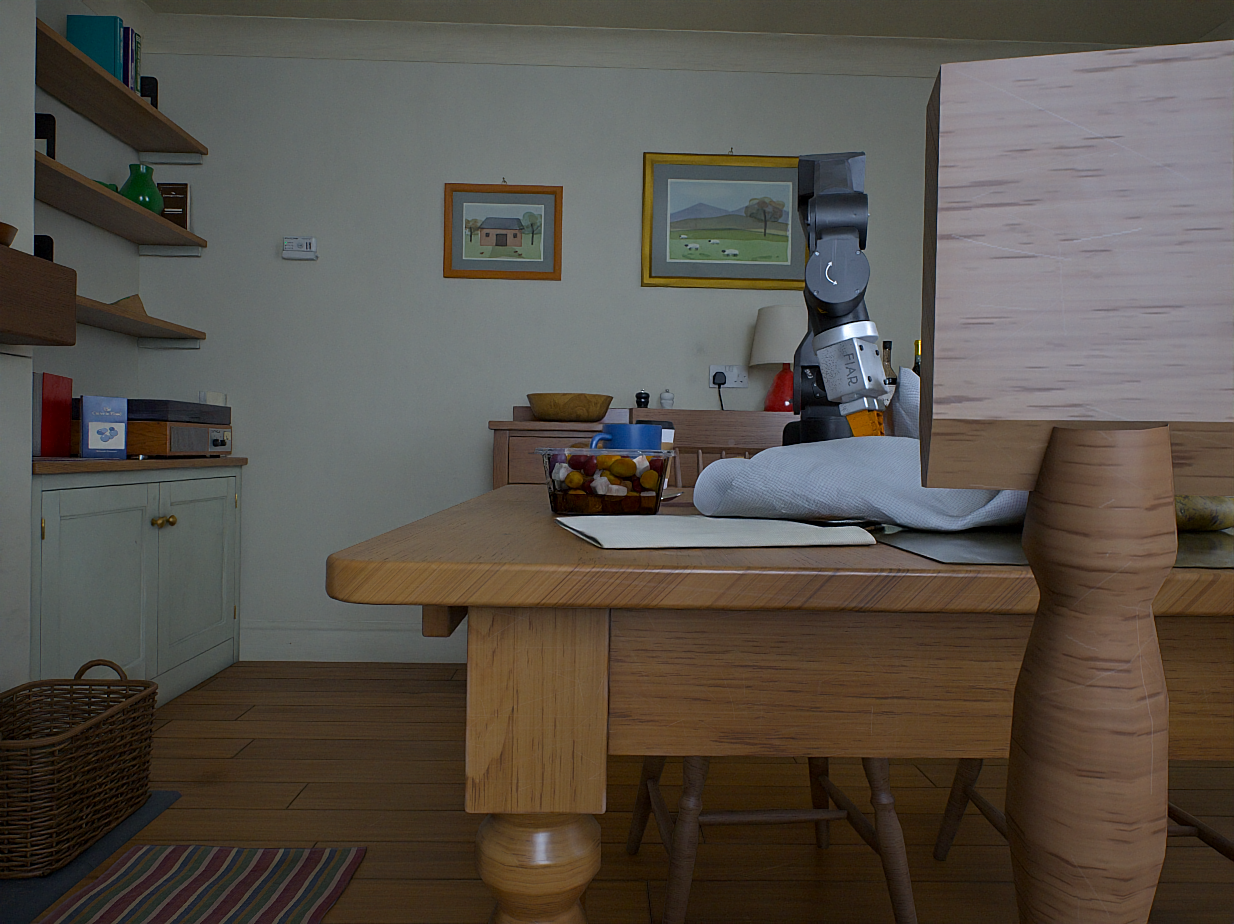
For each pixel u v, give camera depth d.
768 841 1.717
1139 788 0.170
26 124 1.844
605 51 3.056
